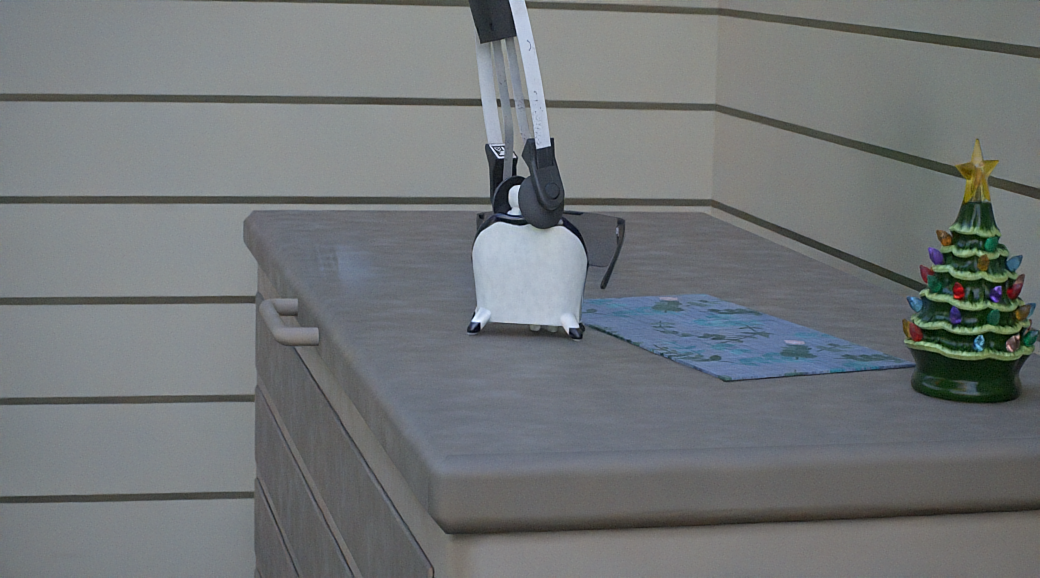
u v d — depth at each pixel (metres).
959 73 2.000
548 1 2.652
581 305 1.633
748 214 2.605
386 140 2.623
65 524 2.586
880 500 1.299
